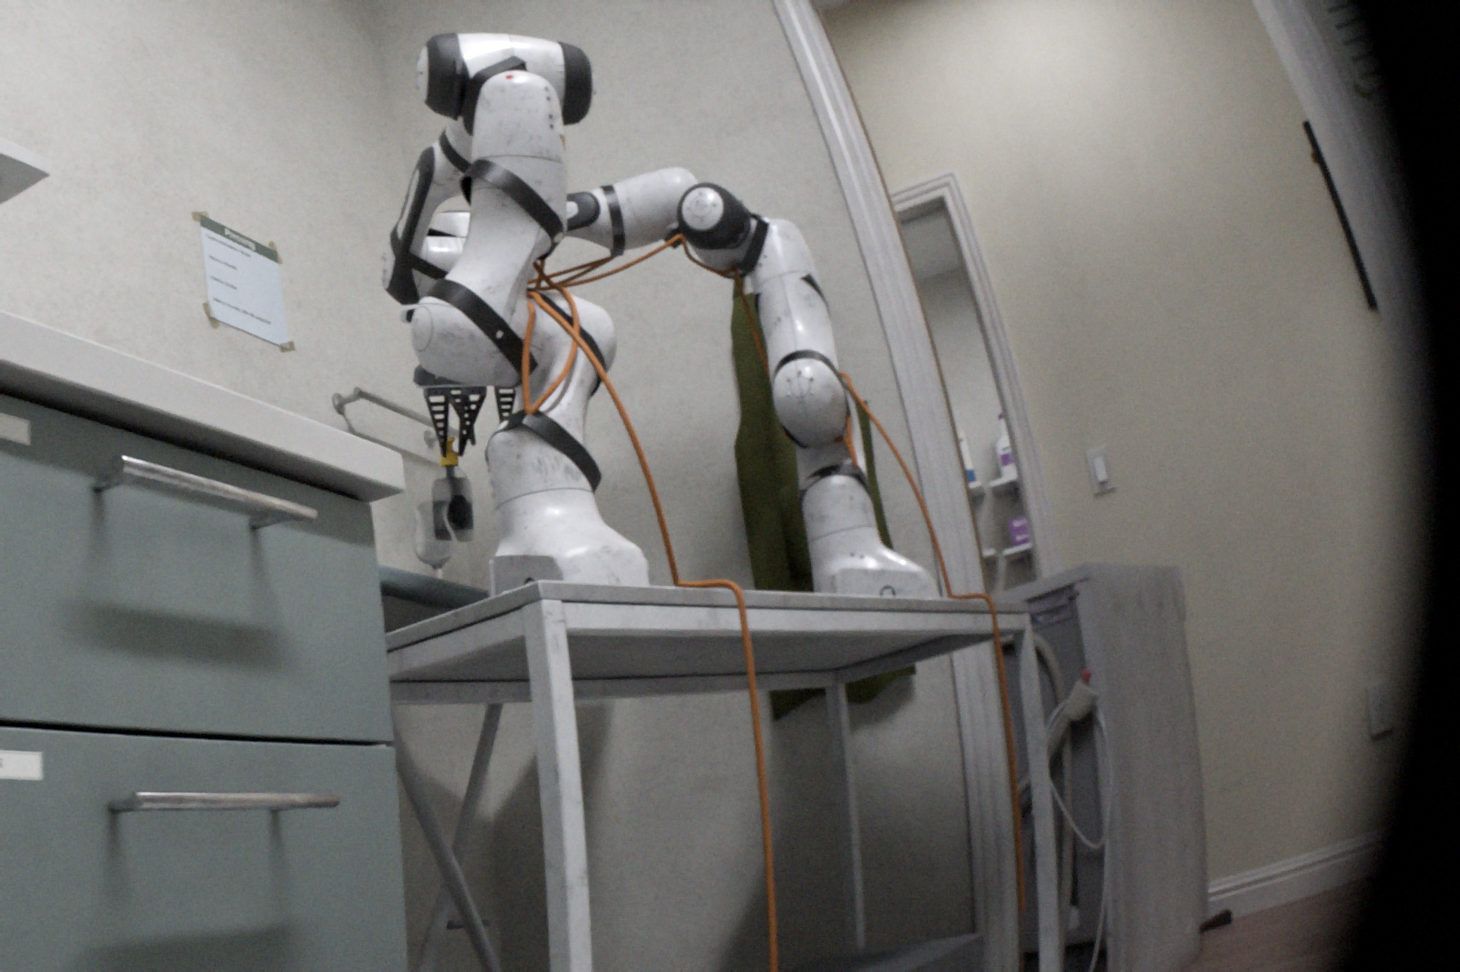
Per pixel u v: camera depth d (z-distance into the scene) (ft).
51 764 2.419
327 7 8.805
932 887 5.175
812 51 6.452
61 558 2.582
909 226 9.460
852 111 6.292
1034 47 8.279
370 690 3.212
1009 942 4.711
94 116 6.470
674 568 3.571
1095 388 7.695
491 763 7.521
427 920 6.671
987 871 4.910
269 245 7.269
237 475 3.052
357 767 3.091
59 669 2.498
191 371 6.431
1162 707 5.672
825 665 5.339
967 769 5.136
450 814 7.081
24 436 2.599
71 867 2.382
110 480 2.664
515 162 4.185
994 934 4.785
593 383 4.262
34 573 2.521
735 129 6.880
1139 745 5.434
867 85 9.688
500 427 4.220
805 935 5.688
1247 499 6.403
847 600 3.814
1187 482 6.896
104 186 6.361
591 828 6.892
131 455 2.809
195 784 2.675
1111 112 7.646
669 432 7.001
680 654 4.409
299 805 2.674
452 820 7.082
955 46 8.949
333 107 8.360
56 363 2.615
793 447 6.218
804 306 5.147
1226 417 6.638
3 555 2.479
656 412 7.090
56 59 6.390
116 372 2.735
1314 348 5.941
